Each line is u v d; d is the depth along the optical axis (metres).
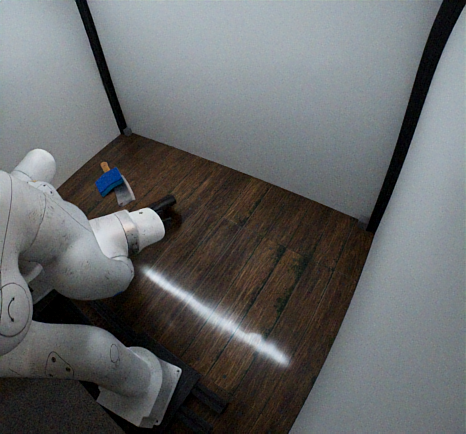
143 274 0.762
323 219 0.825
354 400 0.178
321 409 0.290
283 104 0.707
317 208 0.854
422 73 0.430
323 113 0.656
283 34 0.572
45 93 0.858
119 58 0.939
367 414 0.136
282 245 0.782
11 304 0.188
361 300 0.443
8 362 0.297
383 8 0.419
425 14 0.390
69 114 0.980
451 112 0.212
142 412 0.439
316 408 0.330
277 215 0.852
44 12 0.747
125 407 0.445
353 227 0.795
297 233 0.803
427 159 0.275
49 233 0.262
